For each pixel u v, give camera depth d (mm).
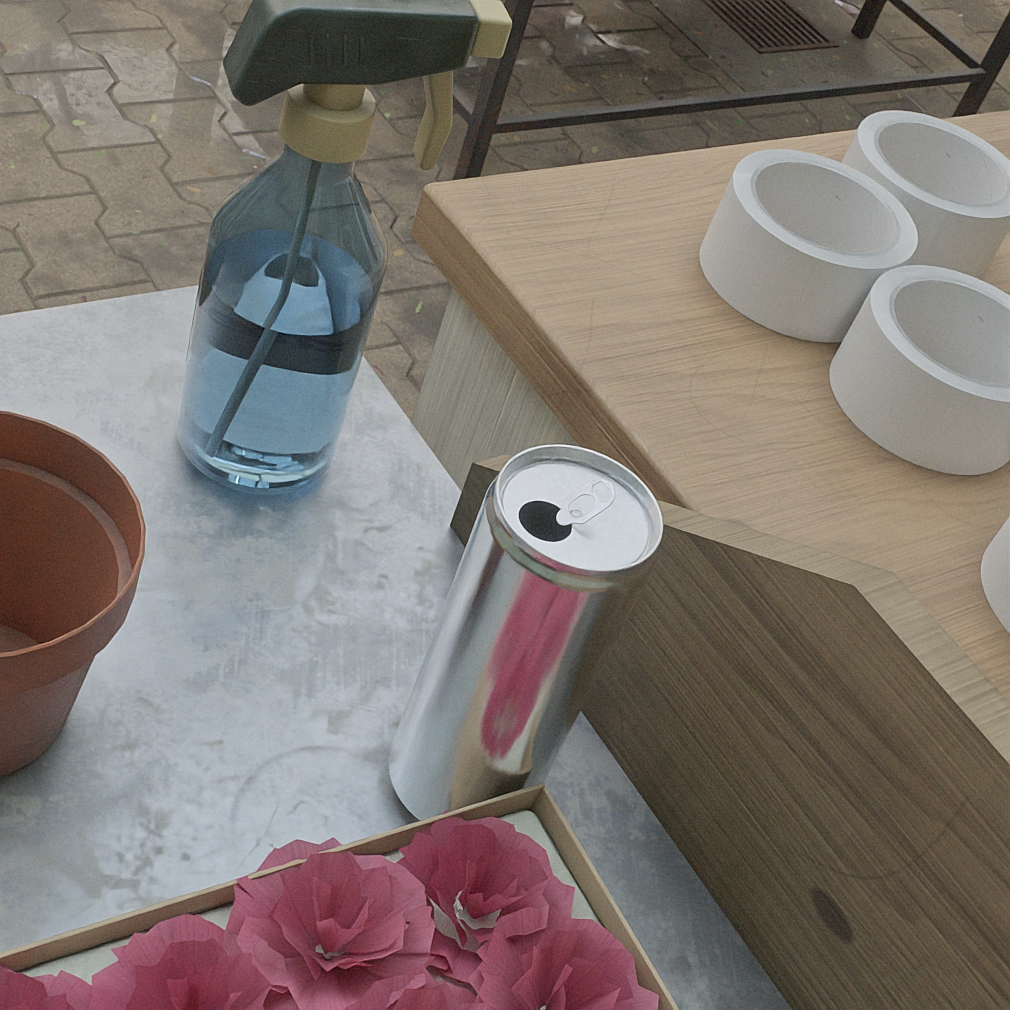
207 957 469
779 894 558
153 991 461
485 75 2315
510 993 493
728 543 541
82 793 552
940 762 479
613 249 807
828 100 2989
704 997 561
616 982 498
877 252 779
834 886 533
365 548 670
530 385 791
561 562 470
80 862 534
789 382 767
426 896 517
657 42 2970
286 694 606
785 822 547
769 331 793
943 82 2922
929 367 719
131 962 471
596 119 2487
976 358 796
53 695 515
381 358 2110
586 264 791
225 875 545
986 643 672
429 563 674
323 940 485
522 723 523
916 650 480
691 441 715
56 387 689
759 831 560
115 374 704
